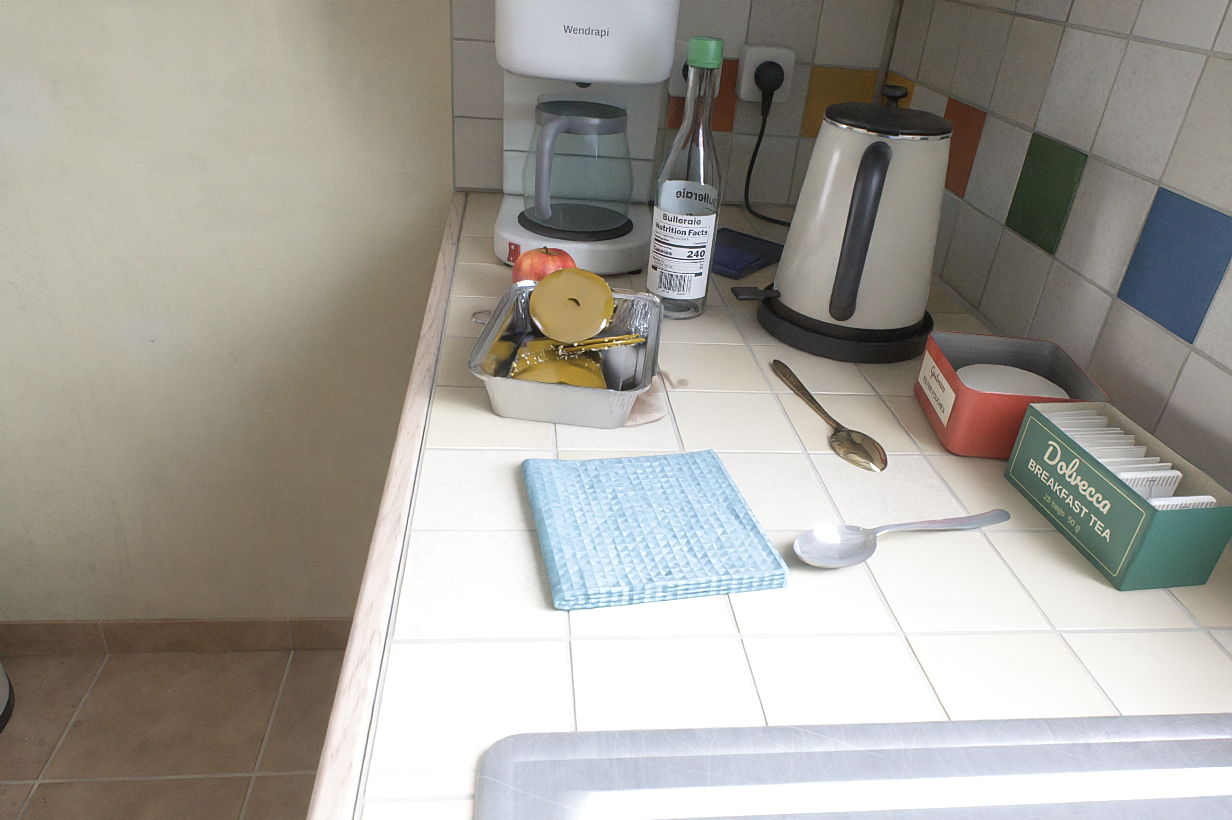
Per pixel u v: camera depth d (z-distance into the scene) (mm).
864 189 719
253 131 1185
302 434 1430
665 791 404
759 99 1187
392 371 1389
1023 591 557
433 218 1271
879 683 477
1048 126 849
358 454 1460
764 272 1046
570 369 744
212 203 1228
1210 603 561
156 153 1187
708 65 787
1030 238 875
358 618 490
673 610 516
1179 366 678
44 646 1589
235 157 1200
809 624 514
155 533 1499
